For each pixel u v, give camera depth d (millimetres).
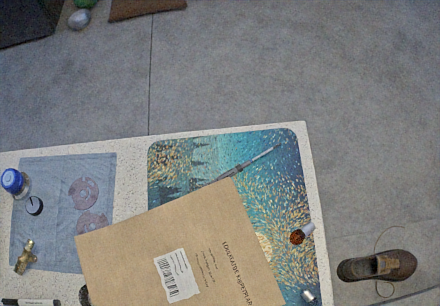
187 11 1979
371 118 1630
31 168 628
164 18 1968
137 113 1714
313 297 494
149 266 536
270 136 624
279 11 1941
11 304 505
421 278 1140
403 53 1785
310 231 537
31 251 560
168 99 1736
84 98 1774
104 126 1696
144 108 1723
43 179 617
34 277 540
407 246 1200
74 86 1812
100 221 578
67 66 1876
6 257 556
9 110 1786
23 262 511
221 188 570
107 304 489
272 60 1797
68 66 1875
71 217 584
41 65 1900
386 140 1578
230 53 1830
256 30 1887
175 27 1932
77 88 1805
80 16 2017
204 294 517
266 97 1708
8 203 601
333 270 1192
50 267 547
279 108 1679
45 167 627
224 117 1676
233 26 1908
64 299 524
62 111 1751
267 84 1738
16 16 1743
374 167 1528
